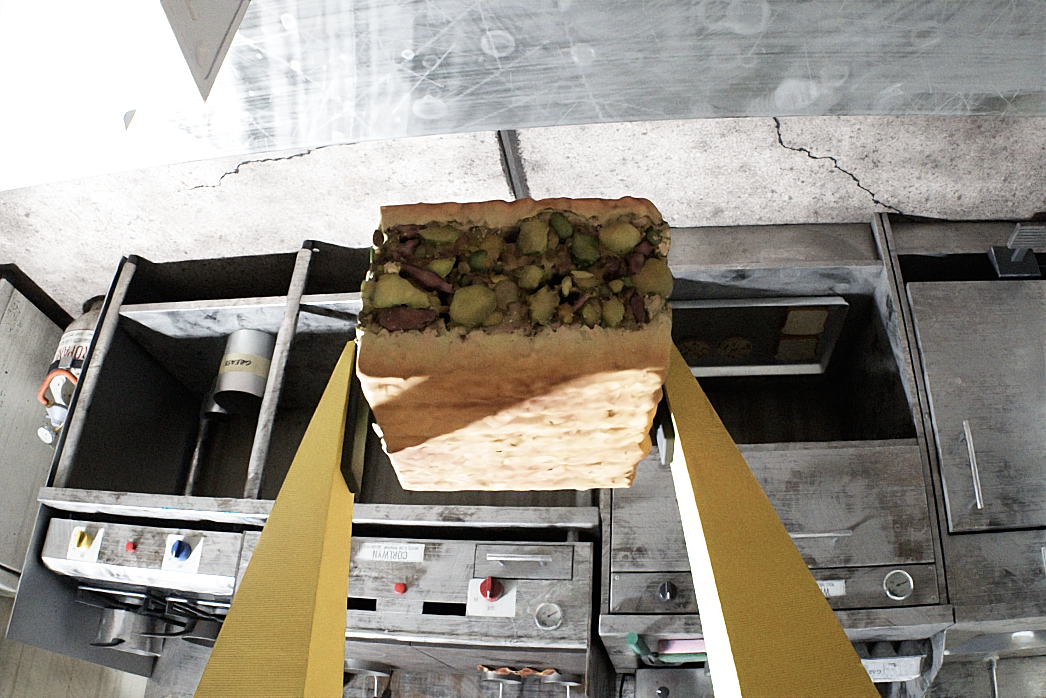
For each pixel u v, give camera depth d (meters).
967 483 1.321
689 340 1.895
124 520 1.674
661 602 1.323
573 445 0.139
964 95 0.237
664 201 1.692
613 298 0.119
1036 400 1.372
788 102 0.249
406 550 1.443
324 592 0.117
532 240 0.122
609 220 0.124
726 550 0.113
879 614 1.236
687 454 0.127
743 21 0.222
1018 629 1.282
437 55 0.242
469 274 0.121
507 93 0.255
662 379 0.119
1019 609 1.191
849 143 1.489
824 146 1.503
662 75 0.244
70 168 0.294
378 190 1.713
